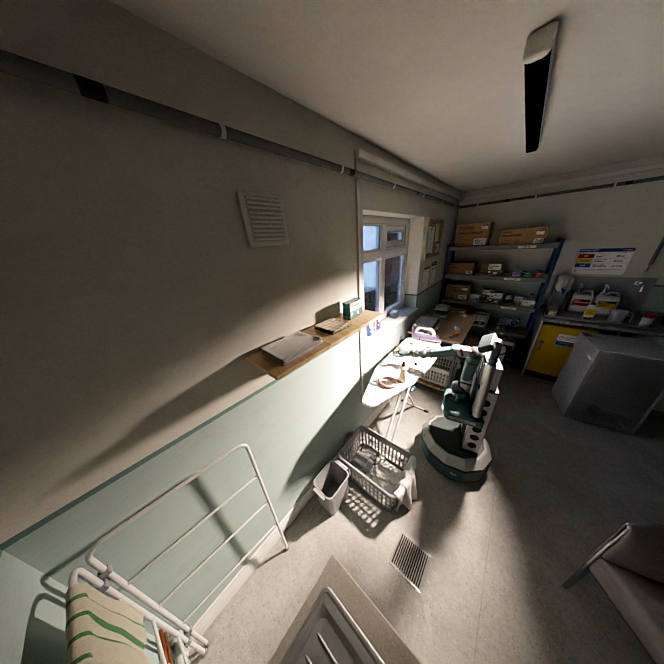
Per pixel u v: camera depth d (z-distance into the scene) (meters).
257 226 0.809
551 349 2.543
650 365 1.698
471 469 1.579
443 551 1.317
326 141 1.008
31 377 0.504
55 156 0.463
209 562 1.038
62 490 0.588
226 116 0.684
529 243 2.459
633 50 0.717
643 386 1.768
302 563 1.311
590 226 2.337
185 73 0.589
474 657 0.981
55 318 0.512
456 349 1.461
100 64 0.480
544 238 2.370
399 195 1.661
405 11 0.539
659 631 0.787
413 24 0.573
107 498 0.670
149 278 0.628
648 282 2.220
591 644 0.991
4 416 0.488
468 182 2.418
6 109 0.410
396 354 1.711
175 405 0.761
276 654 0.548
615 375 1.835
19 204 0.443
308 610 0.610
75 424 0.578
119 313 0.596
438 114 1.010
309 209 1.021
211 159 0.679
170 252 0.652
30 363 0.499
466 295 3.115
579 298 2.462
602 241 2.321
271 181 0.846
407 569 1.255
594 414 2.024
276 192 0.873
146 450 0.723
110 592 0.657
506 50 0.679
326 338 1.055
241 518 1.137
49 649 0.513
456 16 0.561
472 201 2.929
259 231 0.820
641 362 1.719
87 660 0.441
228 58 0.633
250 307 0.900
